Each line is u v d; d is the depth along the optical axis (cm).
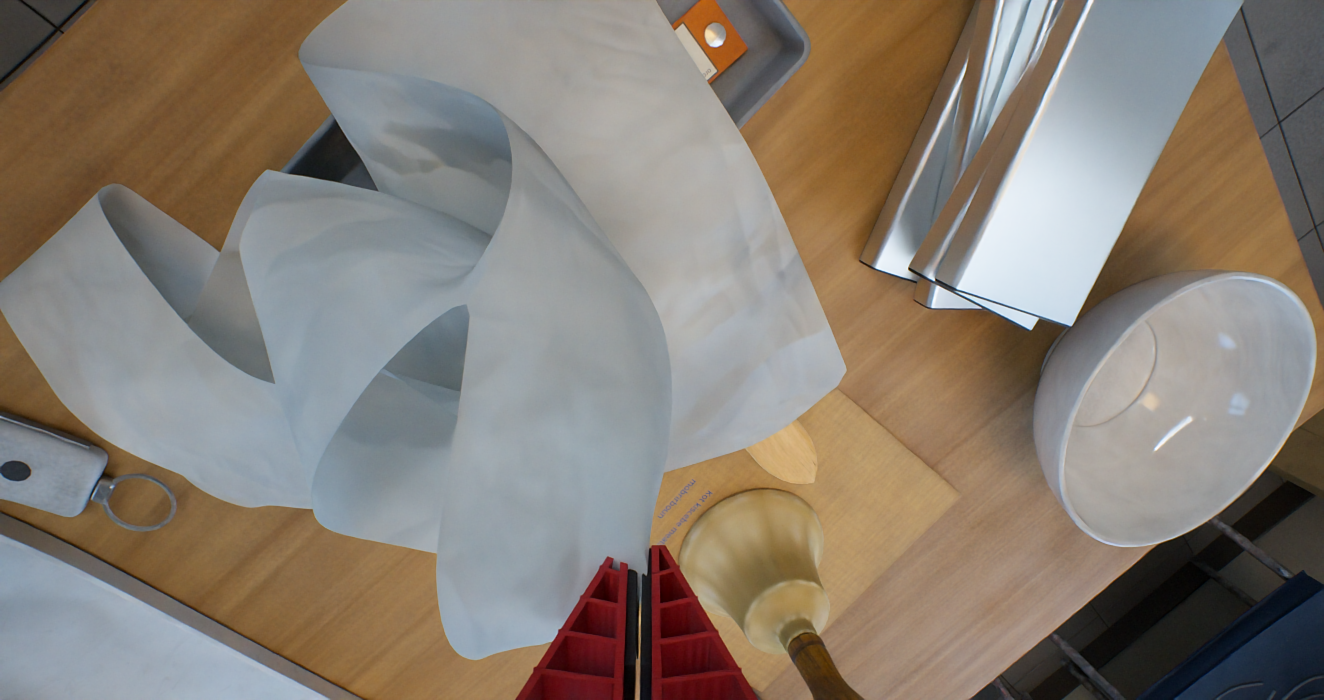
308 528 35.6
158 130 27.8
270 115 28.6
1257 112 153.5
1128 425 43.6
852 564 44.1
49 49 26.3
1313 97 155.2
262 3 27.1
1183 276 34.7
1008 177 28.6
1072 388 35.1
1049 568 49.0
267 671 36.5
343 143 29.2
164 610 34.2
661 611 14.7
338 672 39.1
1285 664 146.9
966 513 45.3
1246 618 144.2
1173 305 40.2
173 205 28.9
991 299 30.5
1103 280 40.9
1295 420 39.0
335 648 38.5
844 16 32.2
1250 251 42.7
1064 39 27.3
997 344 40.9
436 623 39.3
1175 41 28.0
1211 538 204.2
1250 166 40.4
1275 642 143.3
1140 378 43.3
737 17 30.8
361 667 39.3
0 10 100.3
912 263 32.1
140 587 34.1
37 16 101.1
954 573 47.0
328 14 27.7
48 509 31.1
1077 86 27.8
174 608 34.8
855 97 33.7
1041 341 41.5
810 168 34.5
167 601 34.7
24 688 33.8
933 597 47.4
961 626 49.1
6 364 29.7
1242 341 39.9
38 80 26.4
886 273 35.9
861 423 40.3
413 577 37.9
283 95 28.4
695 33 30.5
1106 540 38.9
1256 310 38.1
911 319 39.0
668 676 14.2
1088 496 41.5
